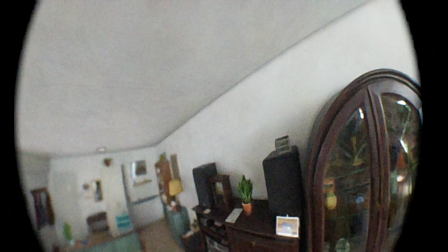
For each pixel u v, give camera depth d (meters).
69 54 0.264
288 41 0.795
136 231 1.599
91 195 2.029
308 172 0.501
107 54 0.433
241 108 1.322
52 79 0.253
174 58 0.709
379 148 0.209
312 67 0.752
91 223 1.618
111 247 1.055
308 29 0.664
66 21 0.158
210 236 1.308
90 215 1.763
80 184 1.833
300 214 0.572
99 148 1.971
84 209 1.705
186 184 2.389
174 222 2.152
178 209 2.363
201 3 0.433
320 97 0.722
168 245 2.150
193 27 0.545
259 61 1.016
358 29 0.395
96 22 0.269
